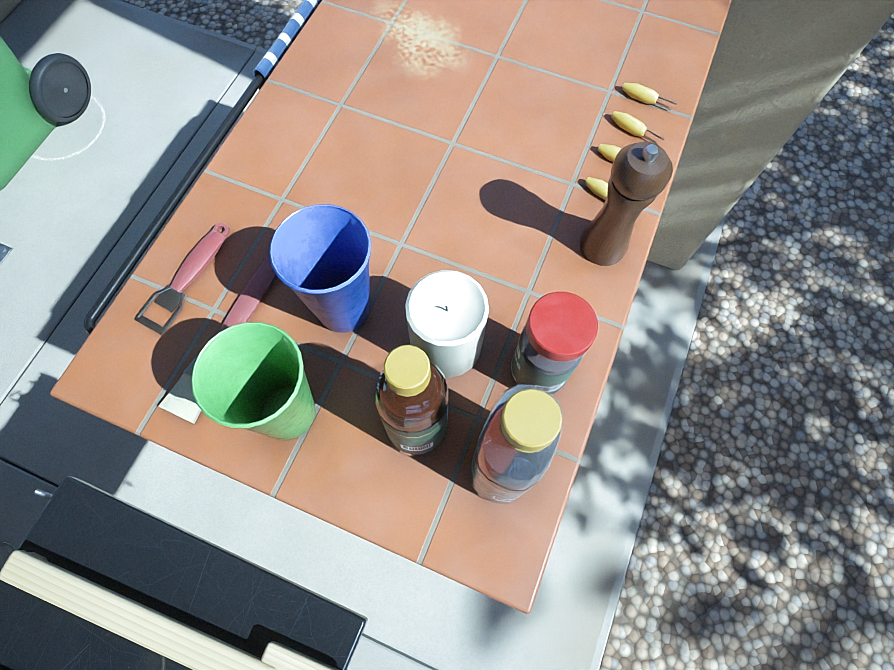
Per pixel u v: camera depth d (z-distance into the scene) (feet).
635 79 2.441
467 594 4.394
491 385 1.945
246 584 1.861
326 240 1.827
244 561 1.892
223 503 4.639
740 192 4.242
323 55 2.489
